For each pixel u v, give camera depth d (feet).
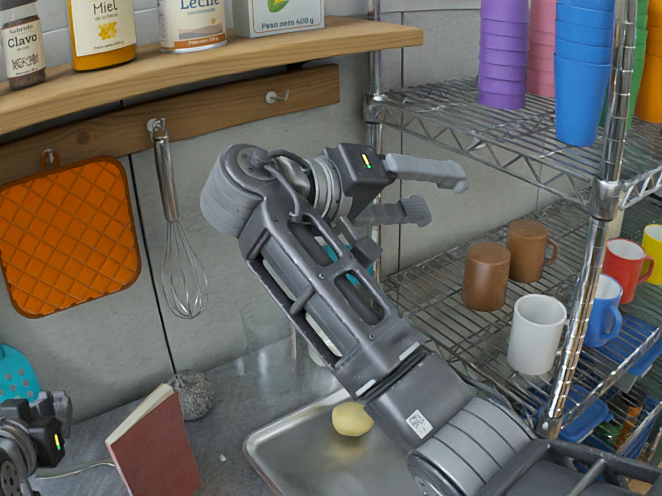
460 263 4.034
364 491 2.278
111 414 2.682
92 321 2.528
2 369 2.163
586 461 1.091
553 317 2.719
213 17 1.814
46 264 2.116
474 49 3.282
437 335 4.226
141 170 2.397
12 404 1.703
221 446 2.524
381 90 2.816
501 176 3.928
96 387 2.673
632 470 0.943
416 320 3.971
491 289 3.088
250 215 1.606
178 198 2.563
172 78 1.651
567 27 1.941
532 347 2.592
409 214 2.180
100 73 1.649
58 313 2.401
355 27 2.166
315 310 1.540
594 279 2.028
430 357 1.450
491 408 1.354
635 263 2.992
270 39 1.952
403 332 1.511
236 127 2.593
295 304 1.572
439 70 3.185
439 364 1.441
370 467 2.394
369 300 3.410
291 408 2.745
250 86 2.468
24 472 1.514
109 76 1.581
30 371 2.240
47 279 2.140
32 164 2.012
